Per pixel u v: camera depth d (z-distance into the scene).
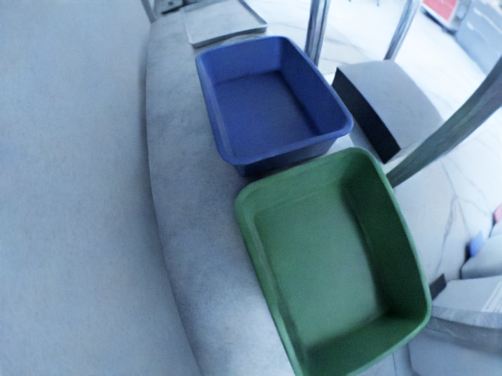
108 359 0.189
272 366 0.317
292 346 0.238
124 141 0.515
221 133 0.385
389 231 0.318
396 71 0.521
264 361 0.323
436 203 0.595
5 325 0.062
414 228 0.578
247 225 0.308
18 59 0.129
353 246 0.387
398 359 0.416
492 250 0.357
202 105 0.548
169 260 0.412
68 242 0.227
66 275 0.198
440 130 0.224
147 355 0.281
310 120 0.498
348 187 0.422
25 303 0.107
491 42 0.541
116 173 0.436
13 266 0.111
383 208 0.323
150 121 0.549
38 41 0.166
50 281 0.164
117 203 0.407
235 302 0.373
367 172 0.344
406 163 0.336
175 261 0.410
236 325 0.356
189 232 0.430
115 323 0.252
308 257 0.390
